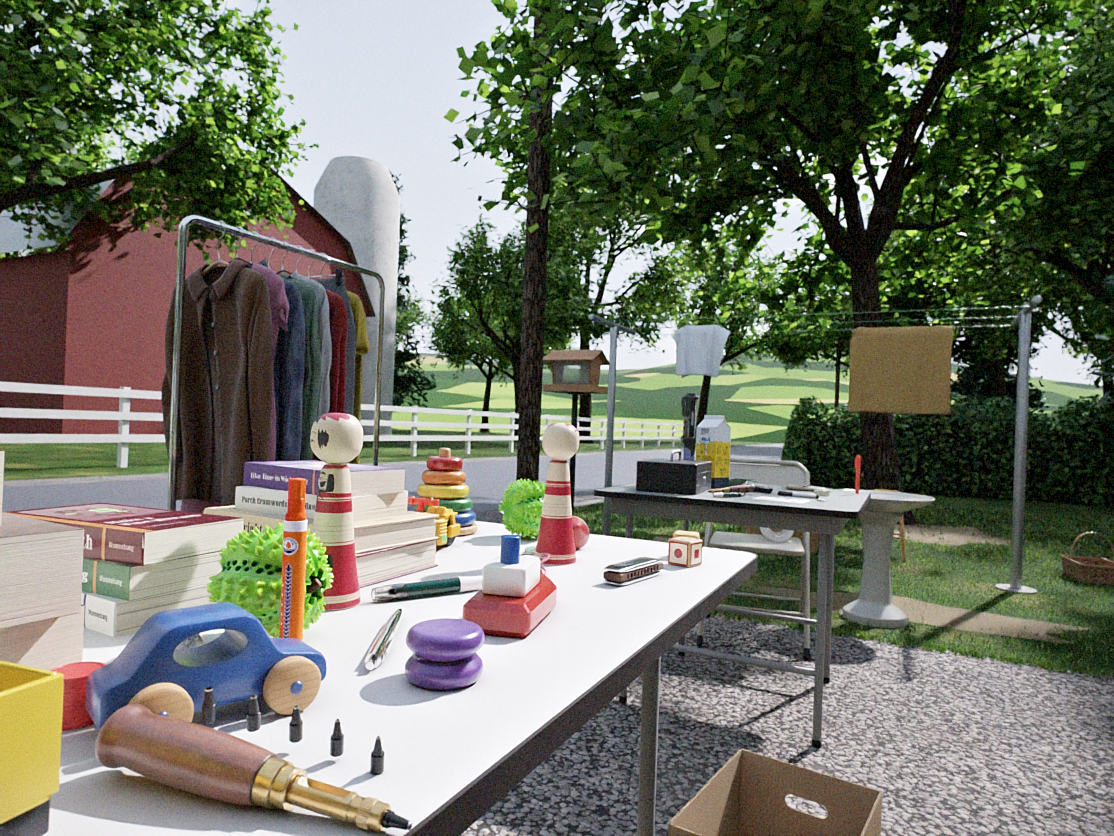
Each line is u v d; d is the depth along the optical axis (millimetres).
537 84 5669
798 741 2076
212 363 2320
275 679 407
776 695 2437
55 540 417
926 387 4884
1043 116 7946
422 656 464
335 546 648
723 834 1413
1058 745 2119
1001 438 11023
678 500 2143
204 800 321
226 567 534
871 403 5024
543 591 637
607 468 5539
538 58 5782
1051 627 3469
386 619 621
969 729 2212
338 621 609
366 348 2612
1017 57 7612
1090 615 3747
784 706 2342
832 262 9781
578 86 8357
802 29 6799
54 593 417
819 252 9395
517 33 7941
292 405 2328
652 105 5280
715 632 3169
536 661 526
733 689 2478
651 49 6249
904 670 2749
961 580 4549
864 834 1193
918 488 11586
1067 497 10706
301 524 492
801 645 3023
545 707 441
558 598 719
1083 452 10542
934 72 6738
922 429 11604
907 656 2926
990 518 8194
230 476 2217
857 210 7761
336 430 646
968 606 3811
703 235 8699
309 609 533
